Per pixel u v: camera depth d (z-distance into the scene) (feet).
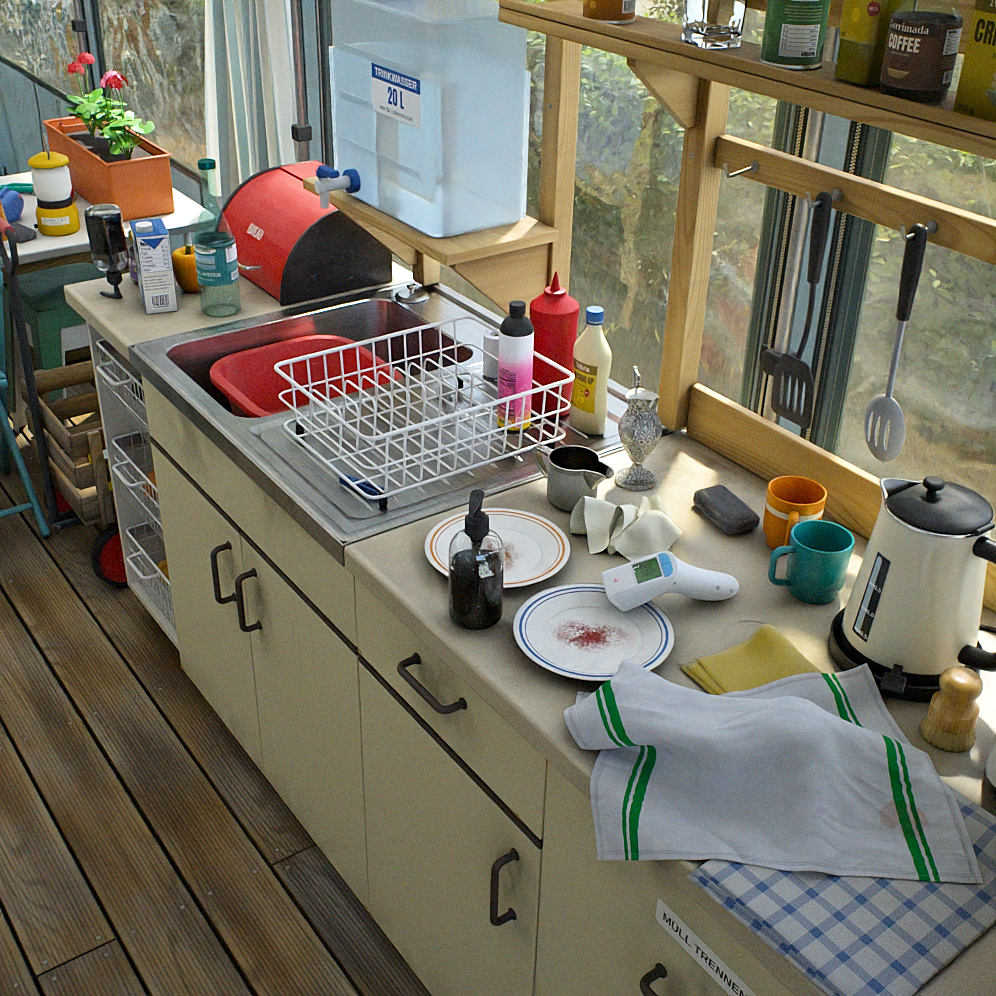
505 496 6.045
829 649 5.030
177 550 8.027
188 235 11.074
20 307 9.250
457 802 5.530
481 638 5.074
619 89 18.175
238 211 8.529
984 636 5.143
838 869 4.017
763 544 5.715
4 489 11.522
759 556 5.629
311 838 7.864
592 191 18.037
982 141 4.088
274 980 6.951
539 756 4.779
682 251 6.111
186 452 7.300
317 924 7.290
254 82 9.700
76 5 12.988
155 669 9.275
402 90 6.511
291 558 6.372
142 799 8.127
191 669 8.564
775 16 4.841
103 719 8.787
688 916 4.226
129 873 7.596
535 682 4.840
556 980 5.213
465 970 6.011
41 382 10.255
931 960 3.731
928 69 4.335
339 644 6.161
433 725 5.508
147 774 8.325
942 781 4.312
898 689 4.630
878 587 4.721
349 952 7.124
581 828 4.667
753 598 5.347
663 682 4.519
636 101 17.916
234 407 7.460
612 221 17.588
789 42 4.847
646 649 4.987
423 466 6.144
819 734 4.224
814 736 4.214
